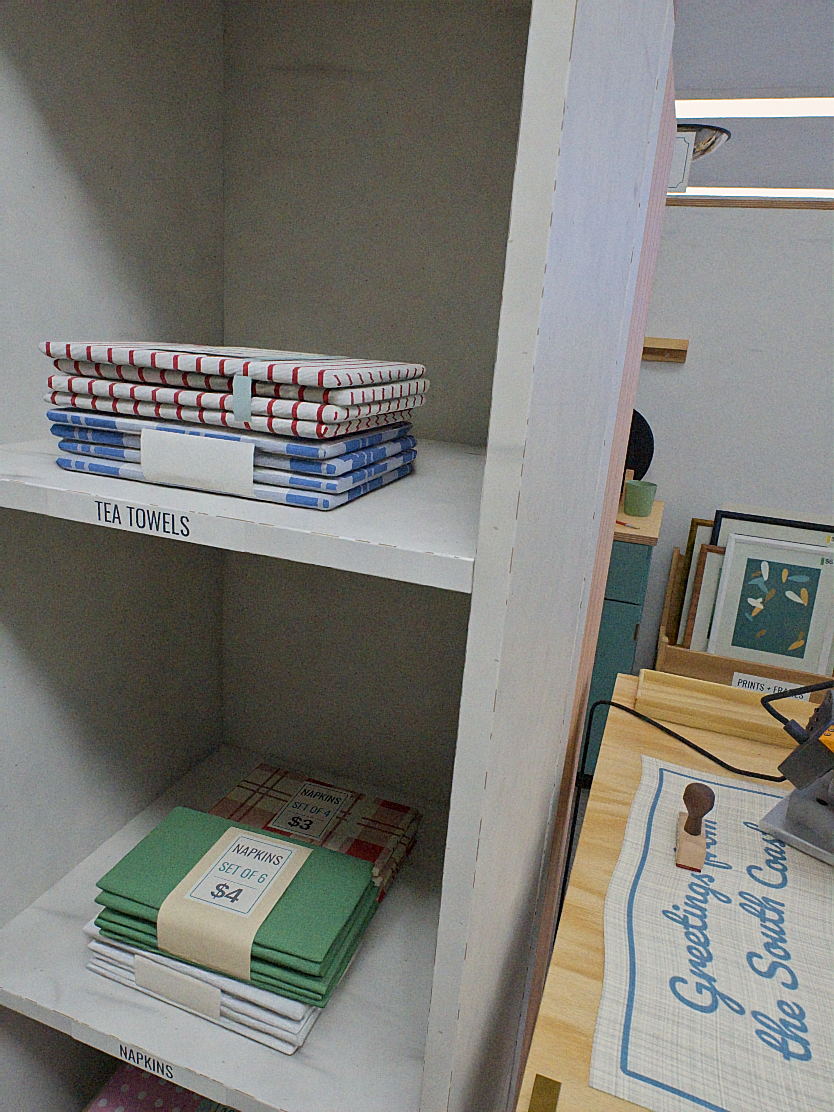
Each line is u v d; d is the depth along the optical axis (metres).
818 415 2.356
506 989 0.670
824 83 2.992
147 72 0.622
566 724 0.808
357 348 0.738
